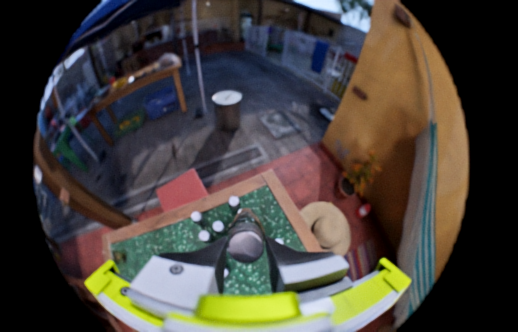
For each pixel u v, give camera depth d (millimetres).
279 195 505
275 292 64
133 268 297
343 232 588
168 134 1687
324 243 591
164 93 1939
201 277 52
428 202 417
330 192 1341
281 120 1921
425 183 342
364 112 964
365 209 1066
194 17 866
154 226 402
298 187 1363
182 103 1838
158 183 1288
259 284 334
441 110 244
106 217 608
